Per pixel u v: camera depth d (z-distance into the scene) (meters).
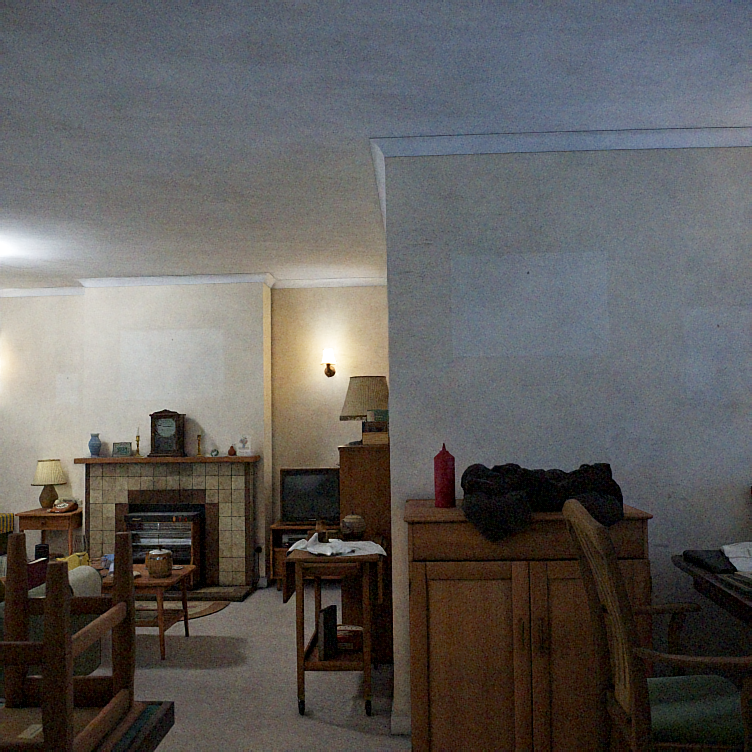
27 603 1.429
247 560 5.299
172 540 5.306
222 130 2.813
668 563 2.797
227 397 5.525
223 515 5.332
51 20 2.004
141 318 5.608
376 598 3.556
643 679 1.780
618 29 2.109
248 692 3.280
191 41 2.143
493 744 2.296
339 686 3.343
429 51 2.231
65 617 1.125
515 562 2.325
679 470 2.818
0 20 1.993
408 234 2.946
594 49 2.227
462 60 2.291
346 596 3.685
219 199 3.688
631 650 1.784
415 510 2.499
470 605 2.330
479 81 2.437
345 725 2.905
